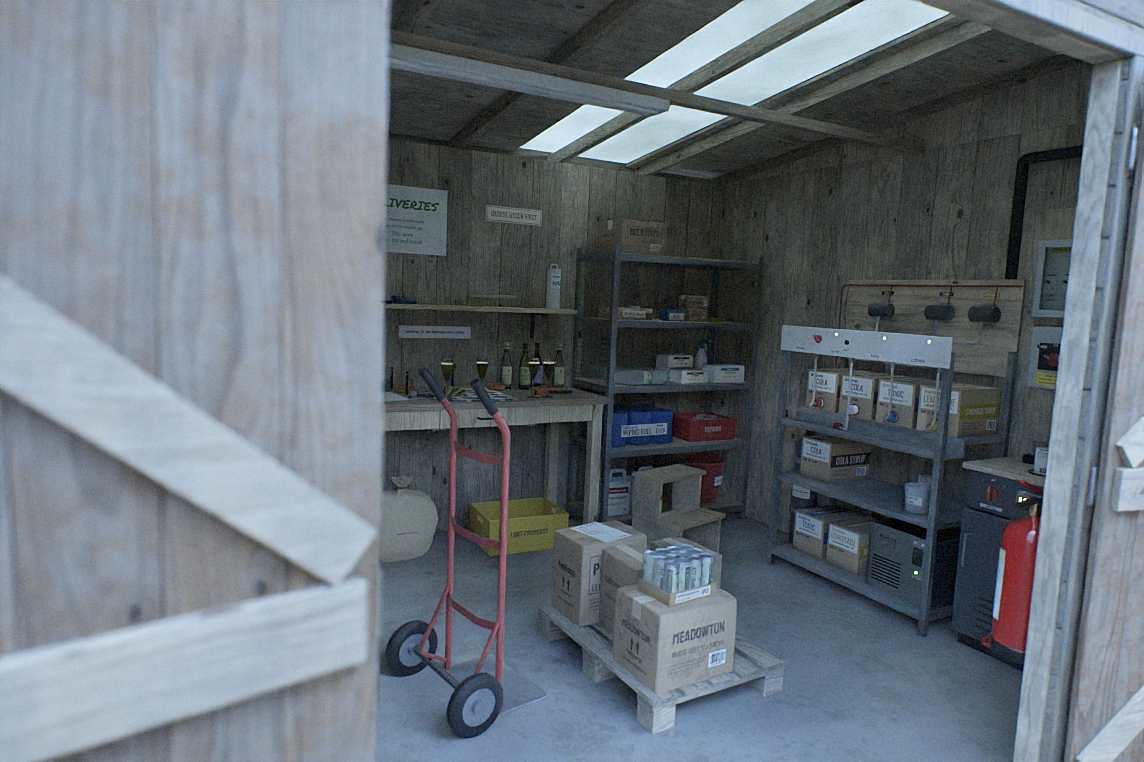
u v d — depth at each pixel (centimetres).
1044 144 314.8
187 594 75.9
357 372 85.5
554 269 425.5
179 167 71.2
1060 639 180.8
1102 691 180.0
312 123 79.0
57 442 67.2
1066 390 178.7
